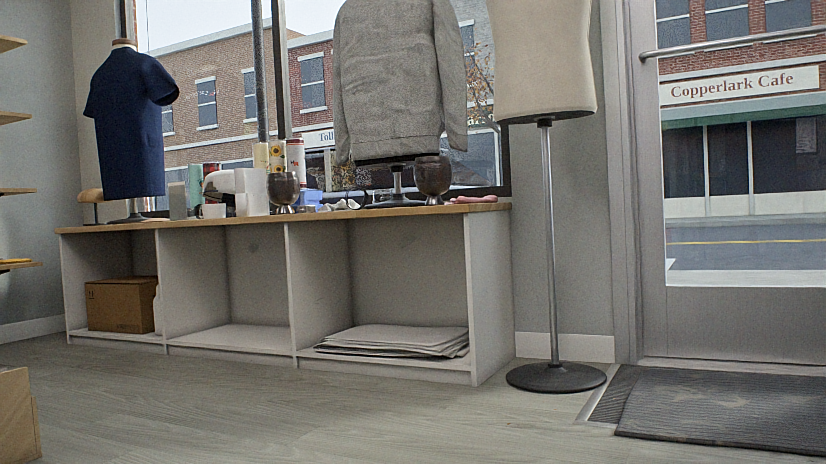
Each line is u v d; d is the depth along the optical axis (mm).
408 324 2406
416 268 2372
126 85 2675
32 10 3143
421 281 2365
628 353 2005
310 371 2151
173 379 2128
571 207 2077
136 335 2661
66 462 1401
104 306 2781
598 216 2036
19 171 3072
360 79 2064
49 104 3223
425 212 1883
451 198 2329
